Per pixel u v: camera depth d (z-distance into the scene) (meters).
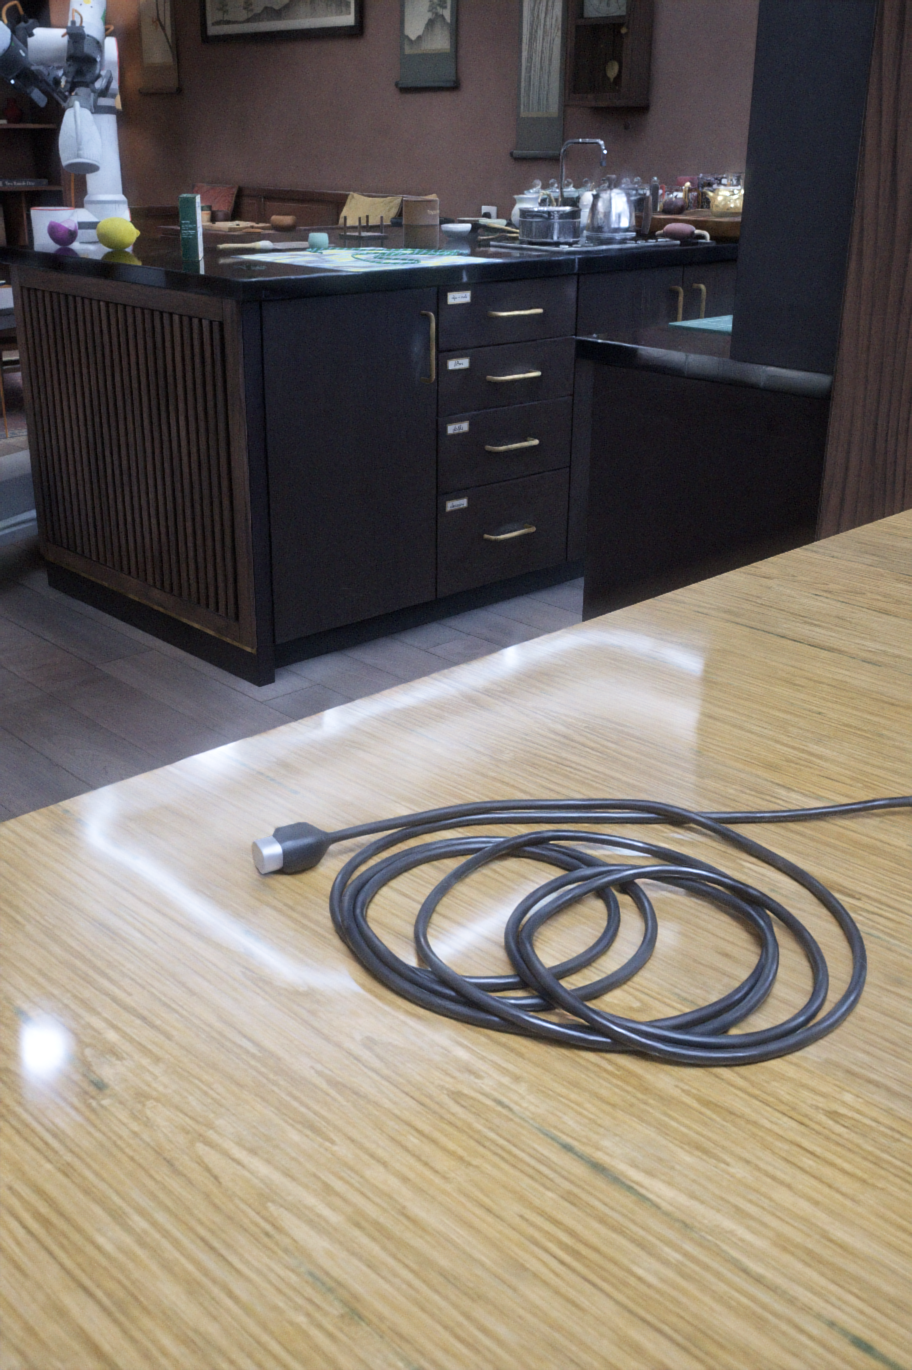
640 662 0.593
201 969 0.373
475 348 3.046
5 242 7.602
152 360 2.851
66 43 3.162
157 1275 0.273
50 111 7.484
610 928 0.387
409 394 2.944
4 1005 0.356
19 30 2.840
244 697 2.836
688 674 0.581
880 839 0.446
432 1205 0.292
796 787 0.481
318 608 2.936
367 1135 0.312
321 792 0.473
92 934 0.388
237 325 2.597
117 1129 0.313
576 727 0.527
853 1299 0.269
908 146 1.170
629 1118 0.318
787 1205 0.293
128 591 3.174
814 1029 0.344
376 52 6.216
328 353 2.764
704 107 5.039
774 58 1.496
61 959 0.376
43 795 2.410
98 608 3.335
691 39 5.008
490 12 5.669
